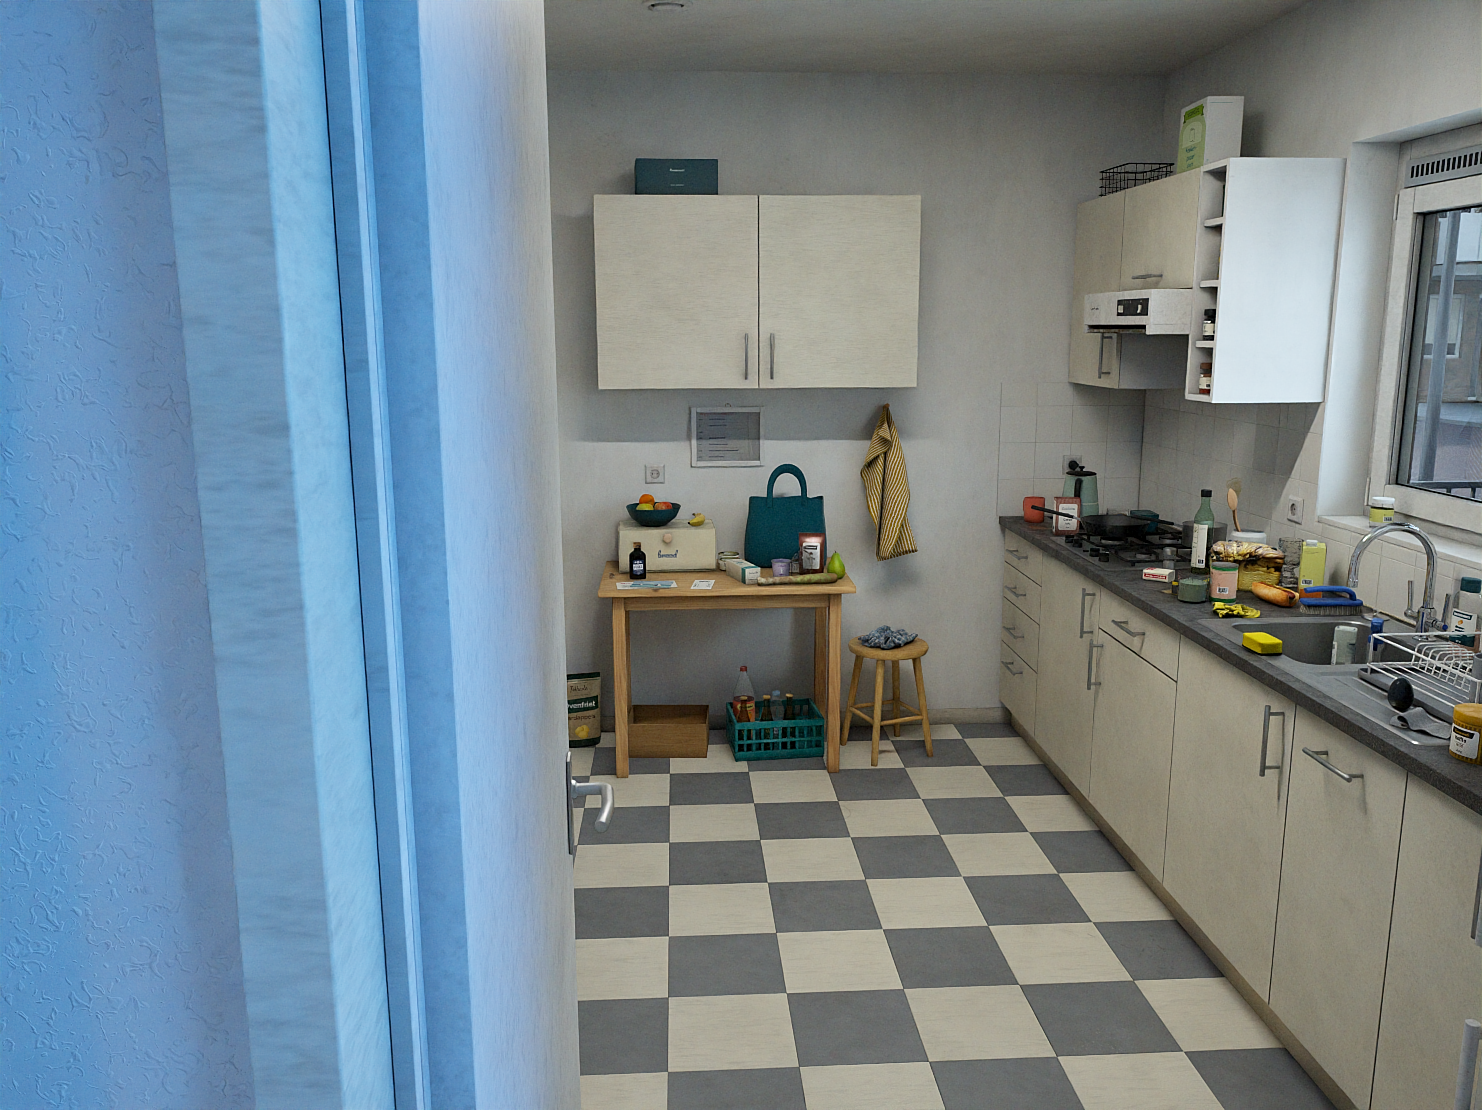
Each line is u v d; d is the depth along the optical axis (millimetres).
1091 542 4110
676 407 4699
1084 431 4809
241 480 465
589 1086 2636
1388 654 2966
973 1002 2958
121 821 500
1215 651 2909
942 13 3646
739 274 4277
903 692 4989
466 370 726
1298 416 3621
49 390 464
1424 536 2854
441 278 638
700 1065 2710
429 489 631
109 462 470
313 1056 515
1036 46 4083
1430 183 3192
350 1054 530
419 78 591
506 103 1004
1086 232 4498
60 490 471
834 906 3449
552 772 1364
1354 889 2367
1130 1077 2661
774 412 4726
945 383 4744
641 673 4904
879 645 4550
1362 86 3273
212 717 493
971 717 5019
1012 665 4760
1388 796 2249
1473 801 1971
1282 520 3726
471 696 718
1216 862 2974
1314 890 2516
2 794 494
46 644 483
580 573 4807
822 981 3055
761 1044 2788
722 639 4897
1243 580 3455
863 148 4548
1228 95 4058
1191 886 3122
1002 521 4786
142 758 495
